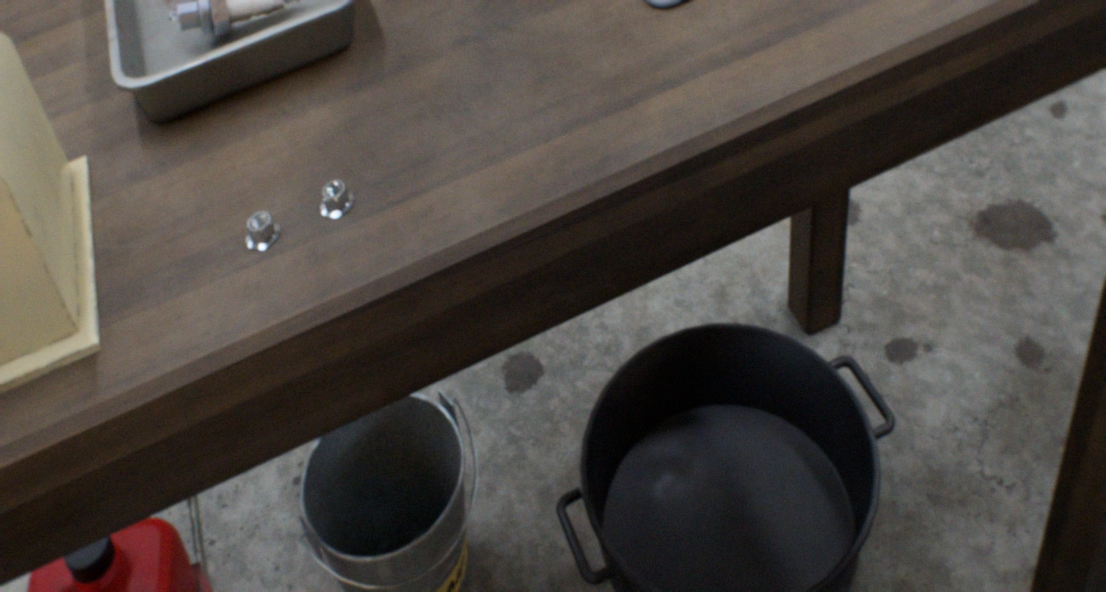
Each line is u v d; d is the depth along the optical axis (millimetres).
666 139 545
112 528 599
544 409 1538
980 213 1645
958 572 1288
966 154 1729
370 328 520
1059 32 682
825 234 1451
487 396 1569
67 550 595
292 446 618
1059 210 1624
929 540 1320
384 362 613
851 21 582
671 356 1442
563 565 1376
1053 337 1480
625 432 1445
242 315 512
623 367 1409
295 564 1439
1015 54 678
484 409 1555
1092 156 1683
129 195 585
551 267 624
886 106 574
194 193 577
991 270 1571
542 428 1517
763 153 558
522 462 1486
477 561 1399
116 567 1214
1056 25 591
